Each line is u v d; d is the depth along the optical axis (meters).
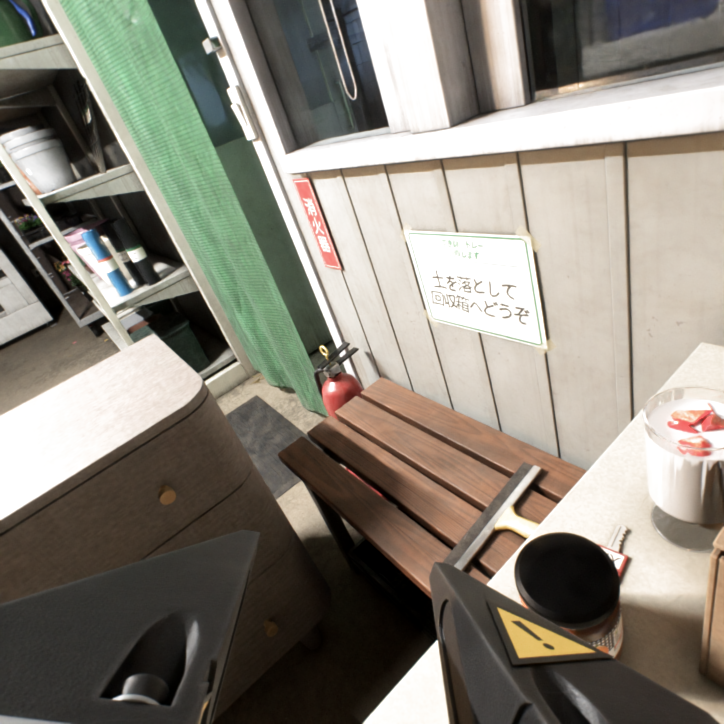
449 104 0.693
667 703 0.073
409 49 0.685
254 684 1.142
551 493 0.829
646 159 0.543
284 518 0.993
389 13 0.678
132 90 1.522
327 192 1.099
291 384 2.094
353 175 0.987
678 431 0.345
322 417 1.971
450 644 0.098
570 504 0.445
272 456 1.847
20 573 0.689
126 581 0.076
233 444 0.862
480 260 0.831
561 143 0.578
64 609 0.065
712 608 0.271
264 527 0.929
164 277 2.190
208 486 0.832
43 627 0.061
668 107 0.474
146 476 0.762
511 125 0.616
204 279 2.190
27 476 0.734
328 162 0.977
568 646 0.084
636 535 0.402
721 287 0.557
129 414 0.802
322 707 1.054
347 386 1.339
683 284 0.588
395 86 0.783
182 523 0.821
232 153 1.966
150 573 0.081
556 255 0.710
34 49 1.678
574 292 0.721
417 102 0.727
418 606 1.112
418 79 0.702
